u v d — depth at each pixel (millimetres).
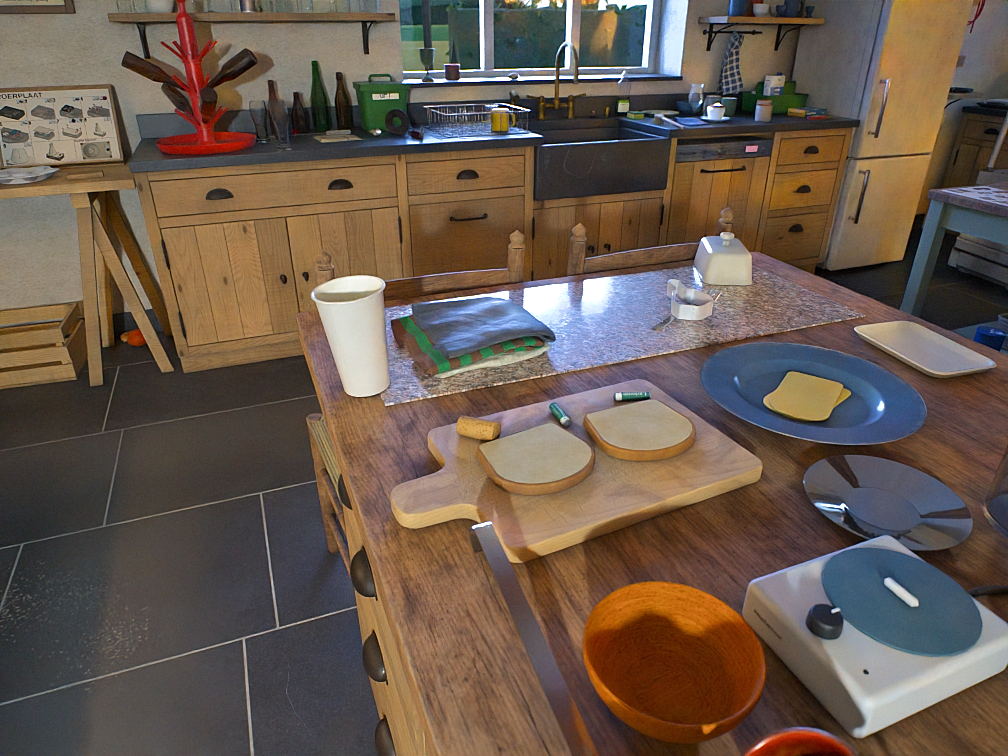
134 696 1509
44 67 2716
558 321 1072
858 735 435
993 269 3862
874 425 764
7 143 2639
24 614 1718
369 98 3029
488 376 903
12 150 2644
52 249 3010
